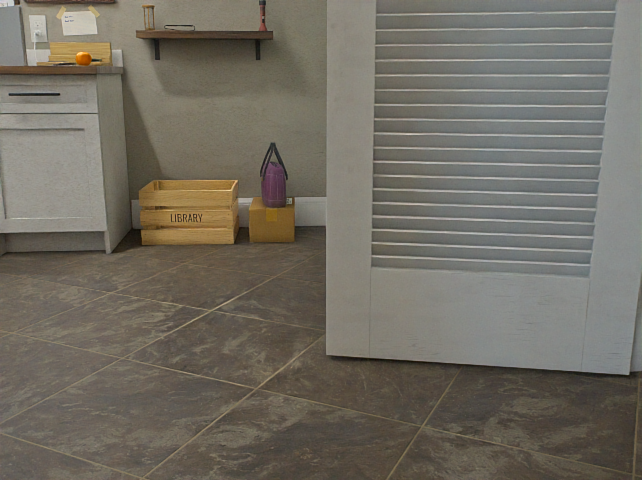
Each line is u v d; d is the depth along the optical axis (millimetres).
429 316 1721
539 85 1564
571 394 1598
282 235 3026
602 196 1584
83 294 2318
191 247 2942
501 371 1721
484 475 1277
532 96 1566
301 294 2319
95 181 2747
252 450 1361
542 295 1662
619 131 1544
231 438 1406
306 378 1682
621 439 1402
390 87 1622
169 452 1354
